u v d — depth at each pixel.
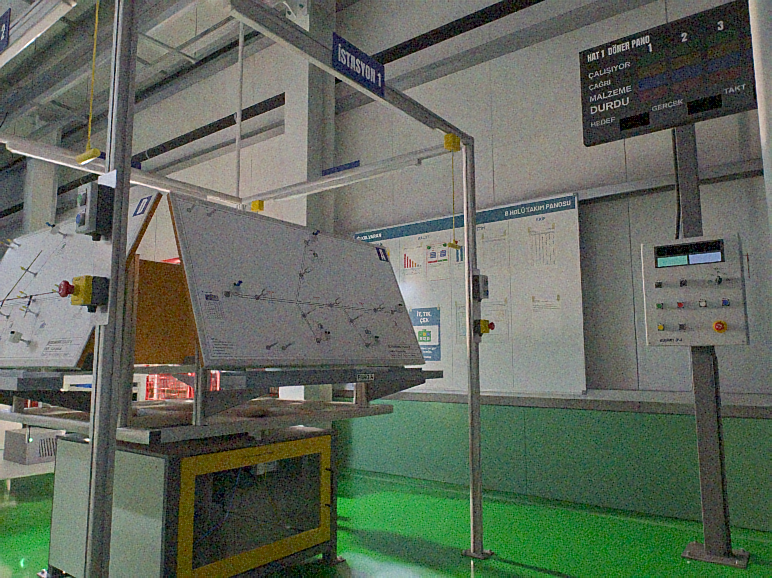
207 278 1.827
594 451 3.645
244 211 2.121
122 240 1.396
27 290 2.152
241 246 2.019
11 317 2.113
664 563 2.586
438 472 4.331
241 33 4.281
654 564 2.574
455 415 4.288
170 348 3.406
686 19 2.904
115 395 1.352
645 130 2.978
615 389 3.645
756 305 3.285
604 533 3.033
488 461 4.087
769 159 1.093
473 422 2.771
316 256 2.338
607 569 2.514
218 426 1.944
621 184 3.663
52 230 2.165
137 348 3.241
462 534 3.020
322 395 5.067
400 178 4.984
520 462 3.940
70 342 1.704
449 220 4.421
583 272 3.918
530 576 2.434
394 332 2.525
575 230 3.801
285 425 2.187
